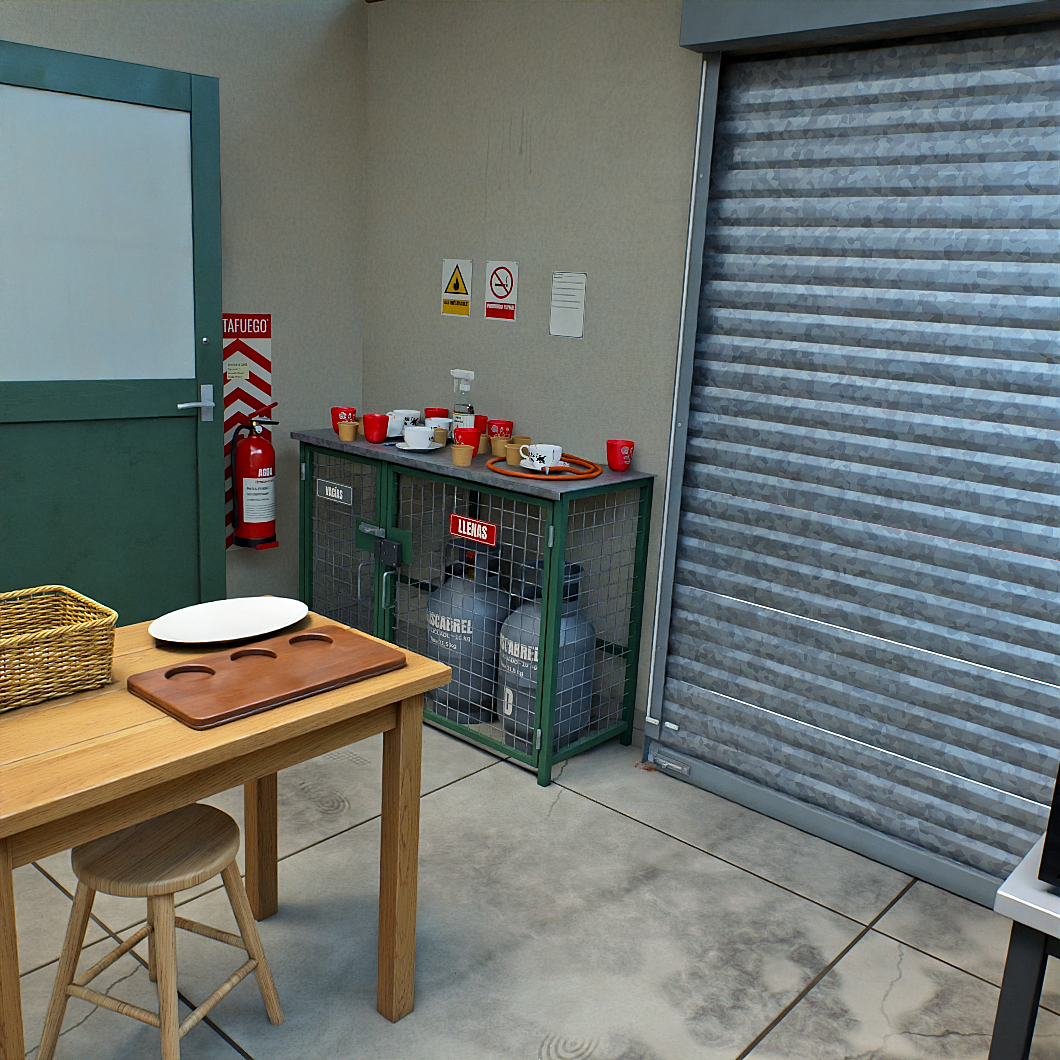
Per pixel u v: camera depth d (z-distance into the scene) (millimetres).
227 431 3687
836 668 2834
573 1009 2166
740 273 2903
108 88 2990
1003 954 2434
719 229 2933
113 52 3136
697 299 2936
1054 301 2378
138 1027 2045
